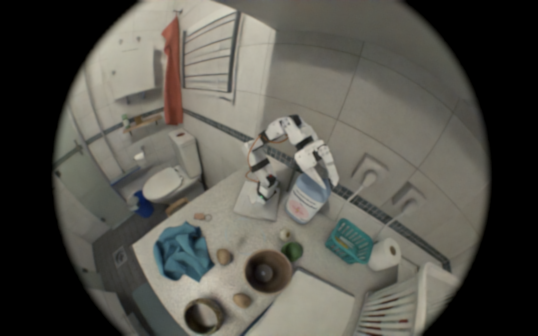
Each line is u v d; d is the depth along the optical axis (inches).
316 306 7.77
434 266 3.86
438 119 4.92
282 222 17.02
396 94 7.07
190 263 9.32
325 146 8.57
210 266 10.52
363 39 5.67
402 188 10.43
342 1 2.31
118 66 10.56
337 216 18.26
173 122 35.46
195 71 21.23
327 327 5.89
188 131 38.94
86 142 12.43
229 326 6.30
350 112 11.12
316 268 12.49
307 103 13.48
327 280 11.28
